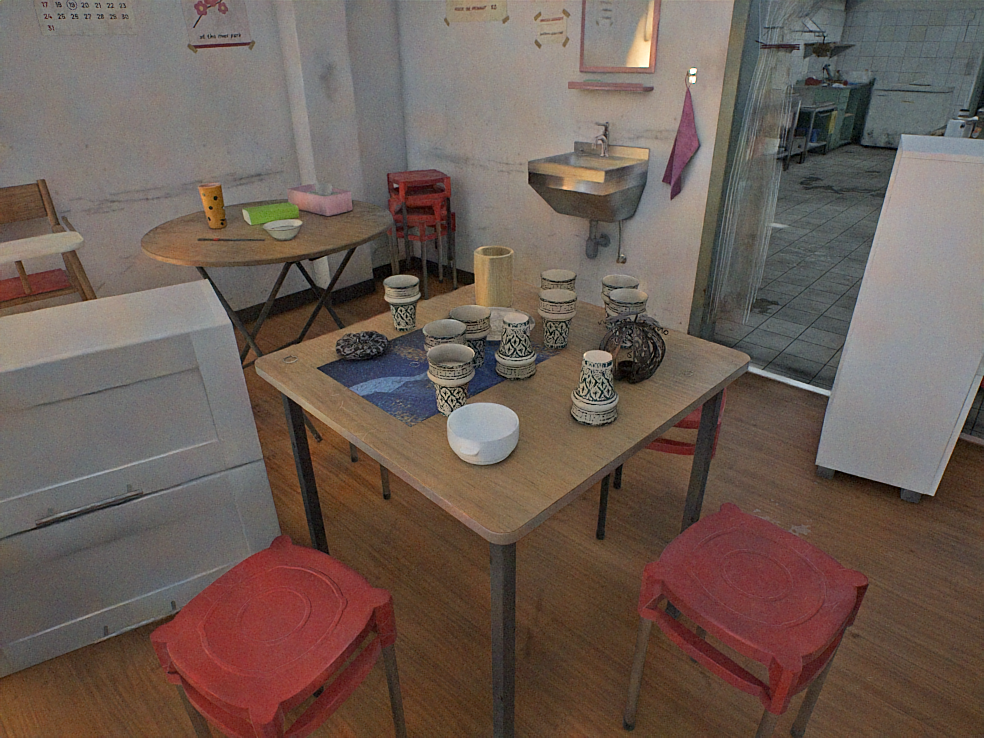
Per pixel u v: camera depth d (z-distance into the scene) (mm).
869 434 1896
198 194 2906
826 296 3515
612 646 1482
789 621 978
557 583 1662
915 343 1724
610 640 1497
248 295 3263
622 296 1248
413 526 1872
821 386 2589
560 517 1897
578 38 2697
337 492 2022
